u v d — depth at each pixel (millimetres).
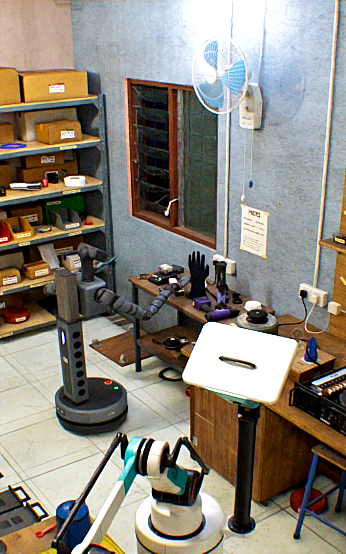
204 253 4502
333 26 3106
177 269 4601
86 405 4096
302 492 3511
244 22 3577
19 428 4215
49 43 5041
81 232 5291
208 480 3727
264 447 3299
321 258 3622
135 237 5191
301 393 2999
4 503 3016
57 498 3592
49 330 5519
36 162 5197
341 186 3362
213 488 3662
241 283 4264
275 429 3291
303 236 3688
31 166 5190
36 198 4960
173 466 1716
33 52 4999
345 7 3017
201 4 3814
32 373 4864
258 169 3832
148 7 4232
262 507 3509
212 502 2244
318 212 3544
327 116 3278
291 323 3819
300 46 3309
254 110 3636
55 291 4165
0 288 5115
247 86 3623
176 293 4215
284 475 3500
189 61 4056
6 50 4878
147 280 4515
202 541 2074
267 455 3340
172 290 4072
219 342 1813
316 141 3412
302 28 3263
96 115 5158
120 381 4751
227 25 3692
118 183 5173
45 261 5436
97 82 5009
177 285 4107
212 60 3423
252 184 3863
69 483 3711
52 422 4277
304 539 3278
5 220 5176
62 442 4075
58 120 5075
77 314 3865
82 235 5660
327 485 3664
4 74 4495
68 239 5600
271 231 3892
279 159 3669
